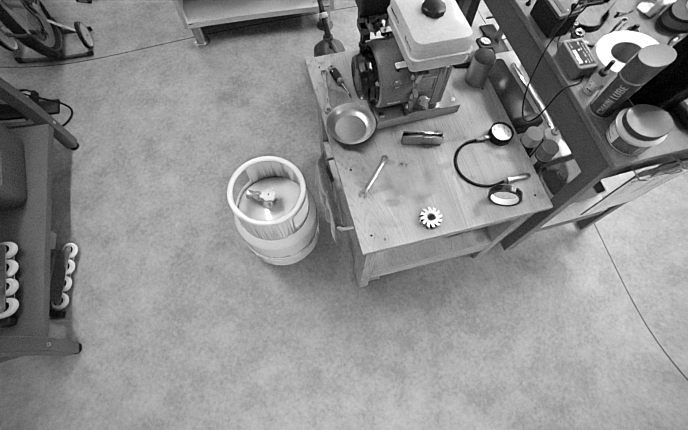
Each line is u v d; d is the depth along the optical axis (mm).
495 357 1544
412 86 1103
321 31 2193
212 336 1570
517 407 1472
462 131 1253
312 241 1528
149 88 2040
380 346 1559
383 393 1494
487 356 1546
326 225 1753
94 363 1522
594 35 1130
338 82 1303
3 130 1547
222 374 1516
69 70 2089
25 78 2060
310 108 1994
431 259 1491
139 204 1787
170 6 2277
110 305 1611
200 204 1788
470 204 1157
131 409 1460
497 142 1218
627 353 1546
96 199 1795
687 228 1757
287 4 2014
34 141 1657
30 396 1480
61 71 2085
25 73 2072
